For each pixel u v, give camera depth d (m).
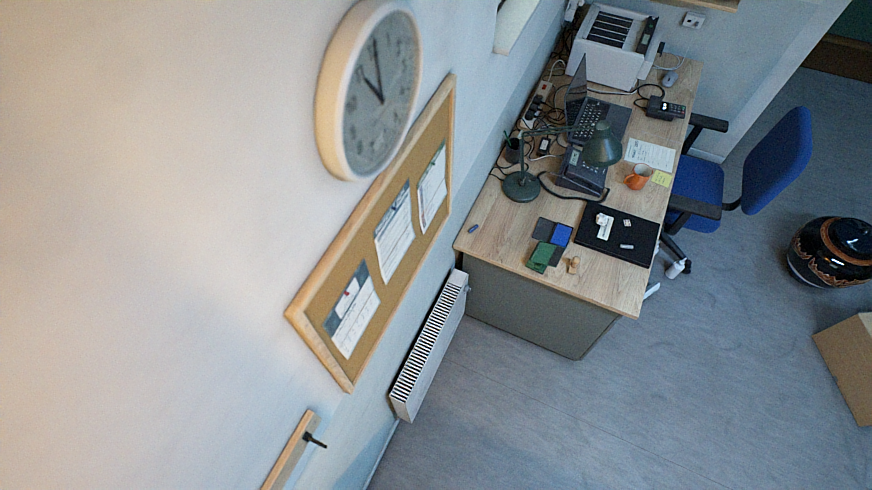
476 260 1.891
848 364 2.160
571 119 2.049
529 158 2.033
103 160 0.363
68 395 0.415
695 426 2.139
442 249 1.678
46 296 0.362
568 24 2.481
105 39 0.331
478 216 1.878
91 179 0.360
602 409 2.185
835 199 2.809
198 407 0.611
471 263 1.931
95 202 0.370
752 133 3.105
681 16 2.377
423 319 1.838
